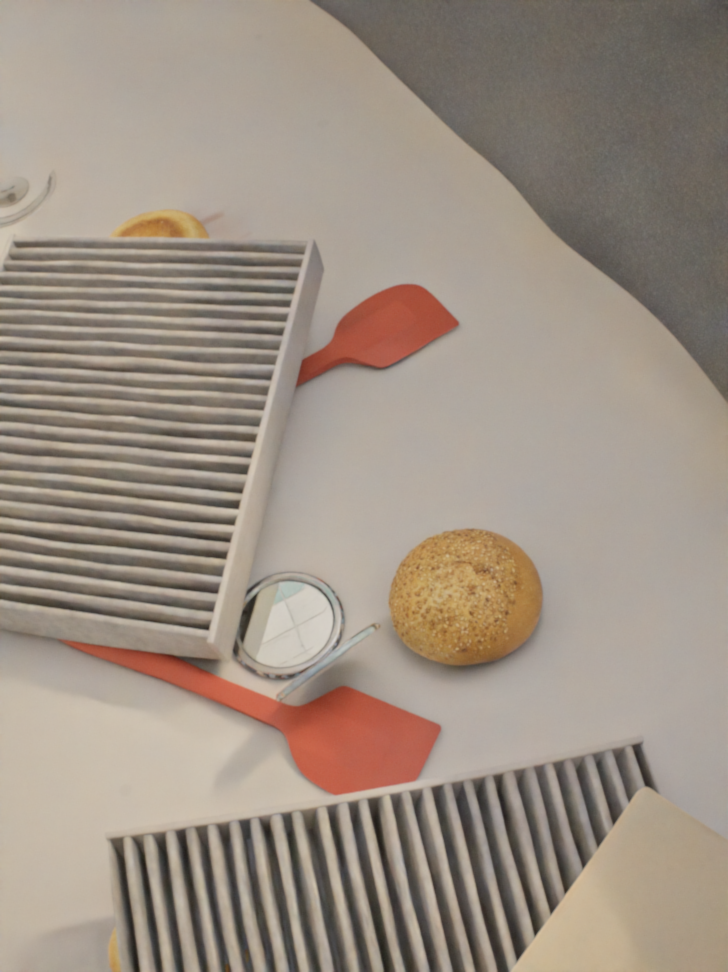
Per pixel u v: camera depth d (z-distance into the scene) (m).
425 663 0.601
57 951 0.540
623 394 0.662
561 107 0.617
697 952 0.465
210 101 0.870
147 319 0.681
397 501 0.656
